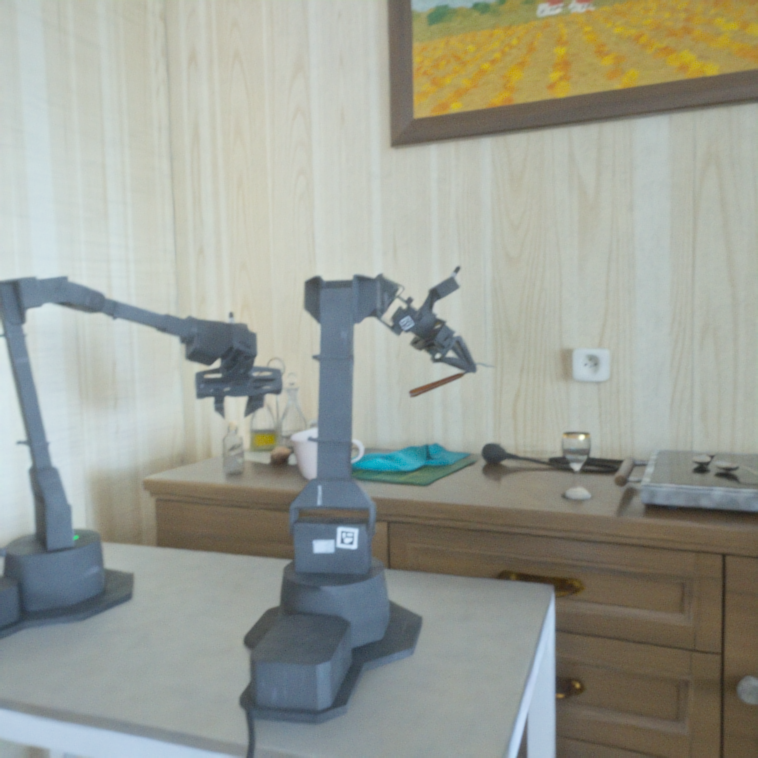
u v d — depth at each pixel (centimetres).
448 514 112.3
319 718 68.4
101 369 161.8
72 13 153.5
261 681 69.9
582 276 144.5
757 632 97.7
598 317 143.8
